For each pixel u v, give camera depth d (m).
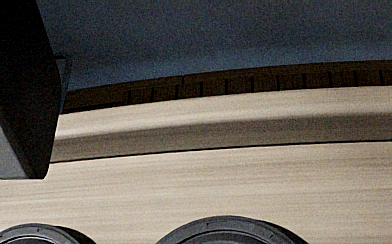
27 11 0.068
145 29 1.004
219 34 0.986
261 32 0.957
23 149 0.070
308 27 0.915
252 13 0.911
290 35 0.949
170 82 1.094
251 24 0.941
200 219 0.181
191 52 1.055
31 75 0.071
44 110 0.078
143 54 1.083
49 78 0.080
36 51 0.073
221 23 0.954
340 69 0.945
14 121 0.066
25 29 0.067
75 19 0.998
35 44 0.072
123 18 0.980
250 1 0.881
